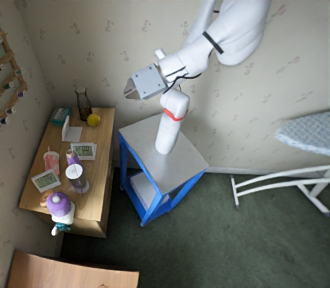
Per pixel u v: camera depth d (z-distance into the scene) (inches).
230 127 40.73
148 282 44.81
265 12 8.32
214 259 44.45
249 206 51.38
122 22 24.58
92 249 53.38
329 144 25.25
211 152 52.43
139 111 43.78
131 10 22.41
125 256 50.85
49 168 31.06
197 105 37.86
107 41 28.61
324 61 24.61
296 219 46.96
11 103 25.89
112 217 58.66
